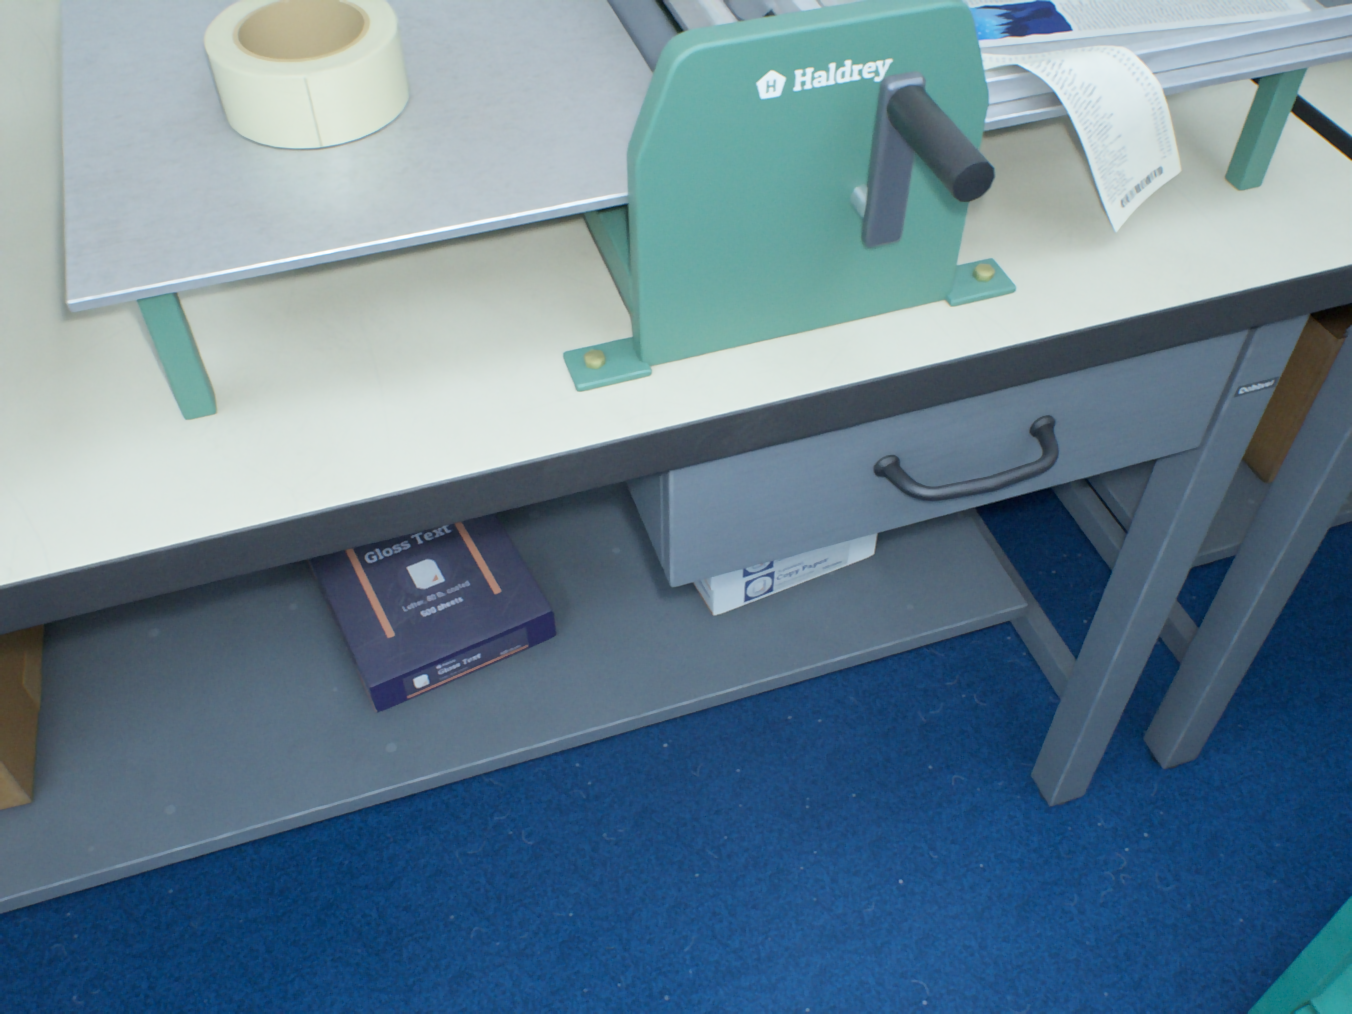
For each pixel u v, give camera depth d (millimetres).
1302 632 1729
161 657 1429
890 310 843
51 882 1248
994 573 1510
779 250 774
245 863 1502
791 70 685
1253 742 1613
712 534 911
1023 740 1615
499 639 1396
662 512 908
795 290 802
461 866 1499
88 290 675
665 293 768
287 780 1324
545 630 1429
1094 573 1799
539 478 767
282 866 1500
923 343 825
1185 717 1494
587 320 841
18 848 1272
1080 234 905
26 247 895
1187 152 976
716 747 1608
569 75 825
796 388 796
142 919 1456
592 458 770
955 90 731
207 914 1460
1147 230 908
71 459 755
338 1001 1392
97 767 1334
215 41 758
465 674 1409
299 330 834
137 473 747
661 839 1523
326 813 1312
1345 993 1248
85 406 785
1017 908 1464
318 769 1332
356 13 788
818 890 1479
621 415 780
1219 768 1587
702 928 1448
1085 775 1500
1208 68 826
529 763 1593
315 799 1309
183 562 721
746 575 1431
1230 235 904
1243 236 903
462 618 1405
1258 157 920
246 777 1326
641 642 1443
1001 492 993
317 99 744
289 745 1352
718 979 1409
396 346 823
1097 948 1432
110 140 773
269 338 829
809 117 711
